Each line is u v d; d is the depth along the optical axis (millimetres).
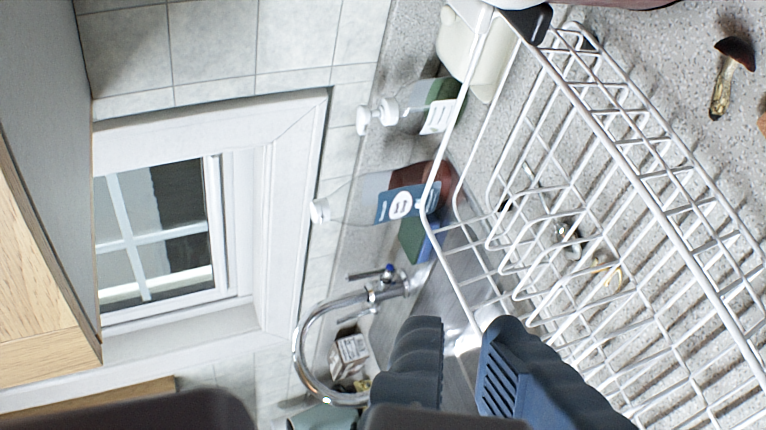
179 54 552
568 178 497
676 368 416
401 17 631
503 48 565
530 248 568
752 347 321
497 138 629
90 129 504
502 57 575
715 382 376
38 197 266
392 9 624
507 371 191
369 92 728
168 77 568
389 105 640
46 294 285
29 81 270
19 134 240
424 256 840
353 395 803
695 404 397
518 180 604
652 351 443
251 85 631
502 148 623
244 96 649
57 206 312
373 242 1019
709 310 377
